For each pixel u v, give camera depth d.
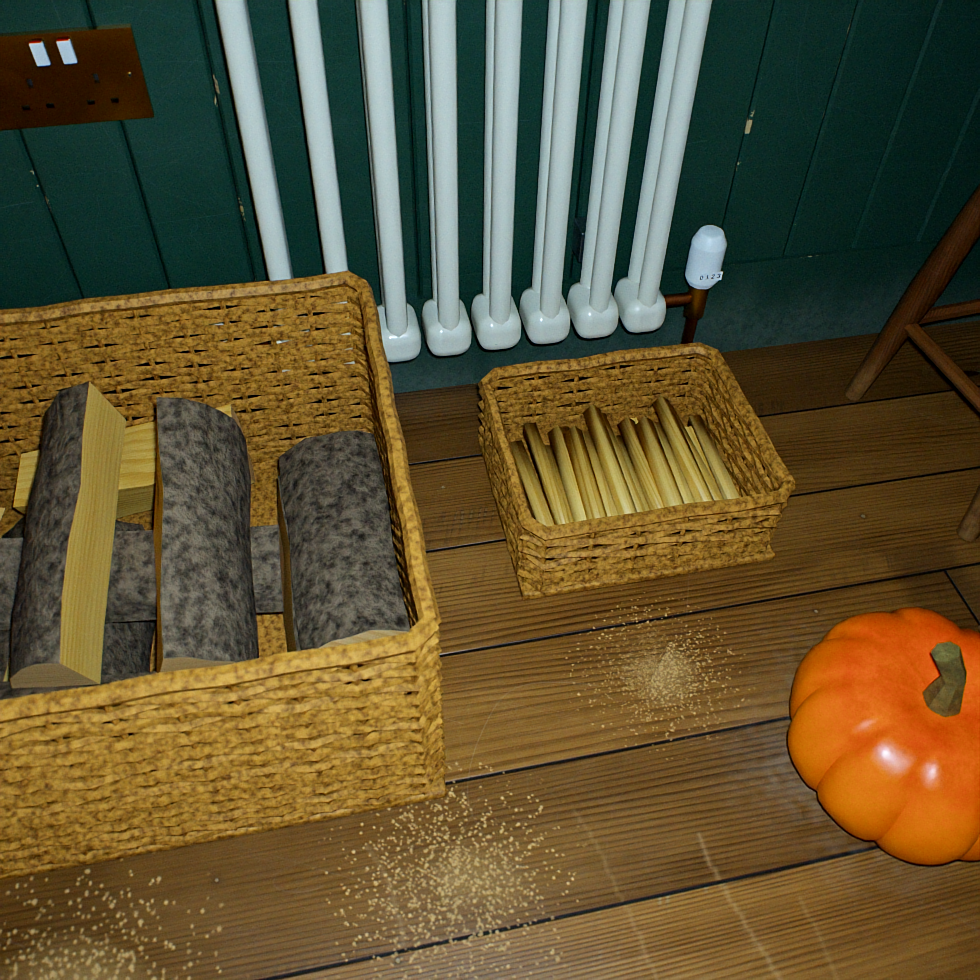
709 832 0.851
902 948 0.786
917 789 0.747
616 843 0.842
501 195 0.941
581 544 0.958
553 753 0.900
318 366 1.023
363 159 0.988
